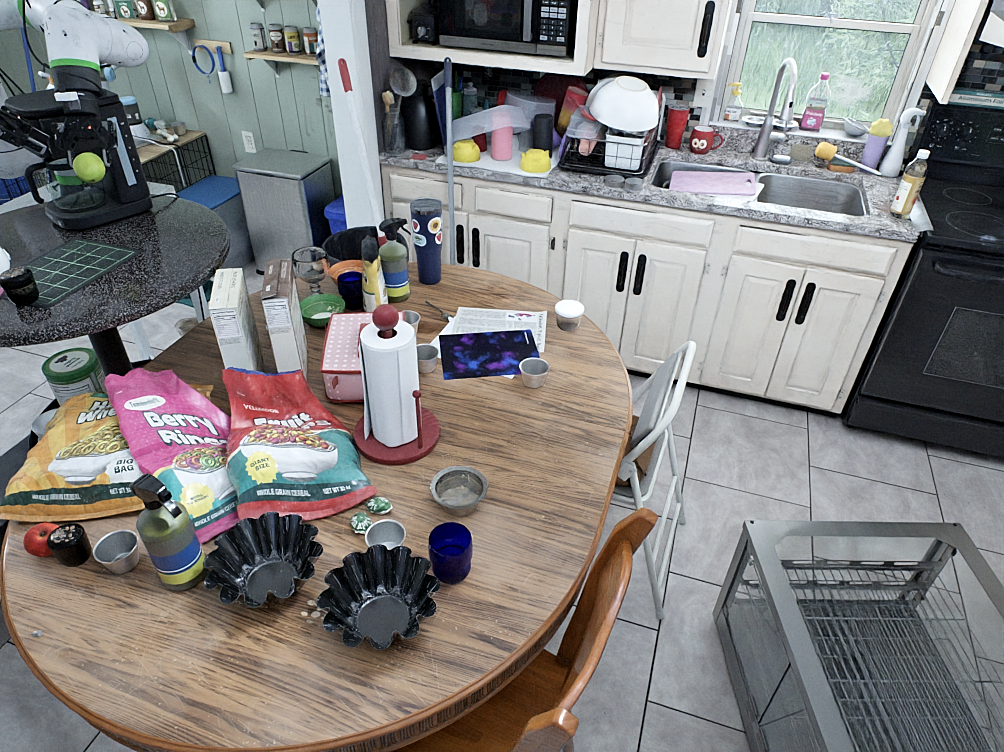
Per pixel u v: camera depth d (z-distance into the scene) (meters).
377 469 1.557
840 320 2.560
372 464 1.569
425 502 1.479
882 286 2.436
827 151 2.716
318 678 1.158
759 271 2.552
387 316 1.412
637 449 1.748
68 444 1.491
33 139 1.525
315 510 1.434
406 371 1.473
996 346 2.368
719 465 2.658
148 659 1.179
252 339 1.730
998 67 2.464
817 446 2.754
